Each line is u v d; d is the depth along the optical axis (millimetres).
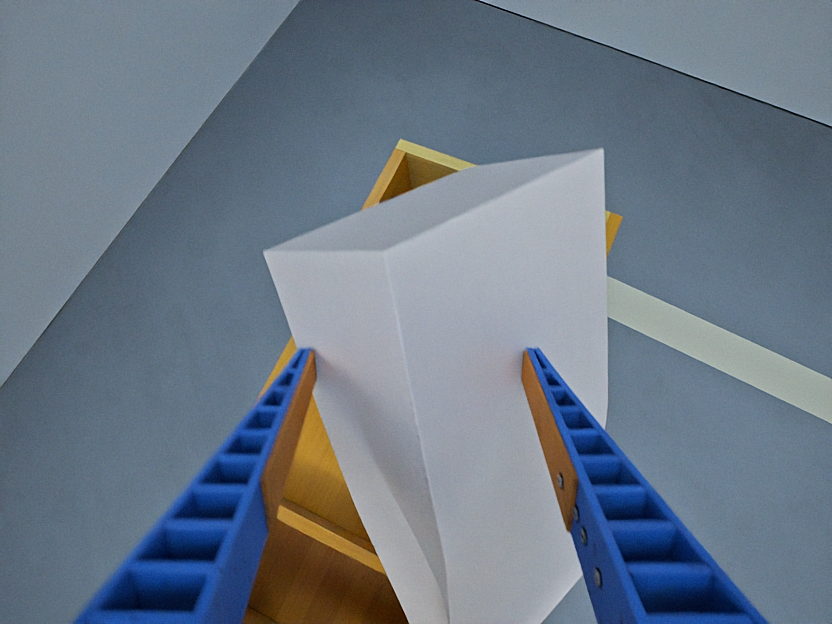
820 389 499
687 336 524
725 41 564
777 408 497
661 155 588
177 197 618
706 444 492
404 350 148
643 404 507
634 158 590
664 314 533
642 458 493
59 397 553
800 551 459
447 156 375
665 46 603
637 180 581
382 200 373
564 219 186
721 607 96
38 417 548
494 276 167
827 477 476
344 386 180
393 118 630
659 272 547
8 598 495
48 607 490
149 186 617
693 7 550
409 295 145
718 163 580
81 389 554
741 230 554
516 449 197
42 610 490
